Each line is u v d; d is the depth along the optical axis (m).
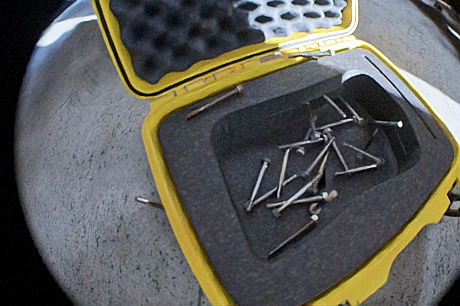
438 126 0.257
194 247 0.189
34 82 0.491
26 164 0.319
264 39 0.301
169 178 0.236
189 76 0.276
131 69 0.240
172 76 0.279
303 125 0.334
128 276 0.239
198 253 0.188
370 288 0.159
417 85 0.437
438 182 0.232
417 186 0.212
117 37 0.201
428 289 0.212
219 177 0.221
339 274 0.171
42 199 0.282
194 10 0.235
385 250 0.182
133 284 0.234
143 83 0.263
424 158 0.230
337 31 0.337
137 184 0.313
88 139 0.354
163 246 0.269
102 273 0.234
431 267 0.232
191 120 0.255
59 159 0.330
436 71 0.482
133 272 0.244
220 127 0.271
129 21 0.201
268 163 0.294
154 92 0.266
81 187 0.304
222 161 0.304
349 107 0.339
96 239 0.262
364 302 0.223
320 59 0.313
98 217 0.281
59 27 0.769
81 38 0.595
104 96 0.411
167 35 0.244
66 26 0.737
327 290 0.176
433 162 0.227
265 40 0.308
